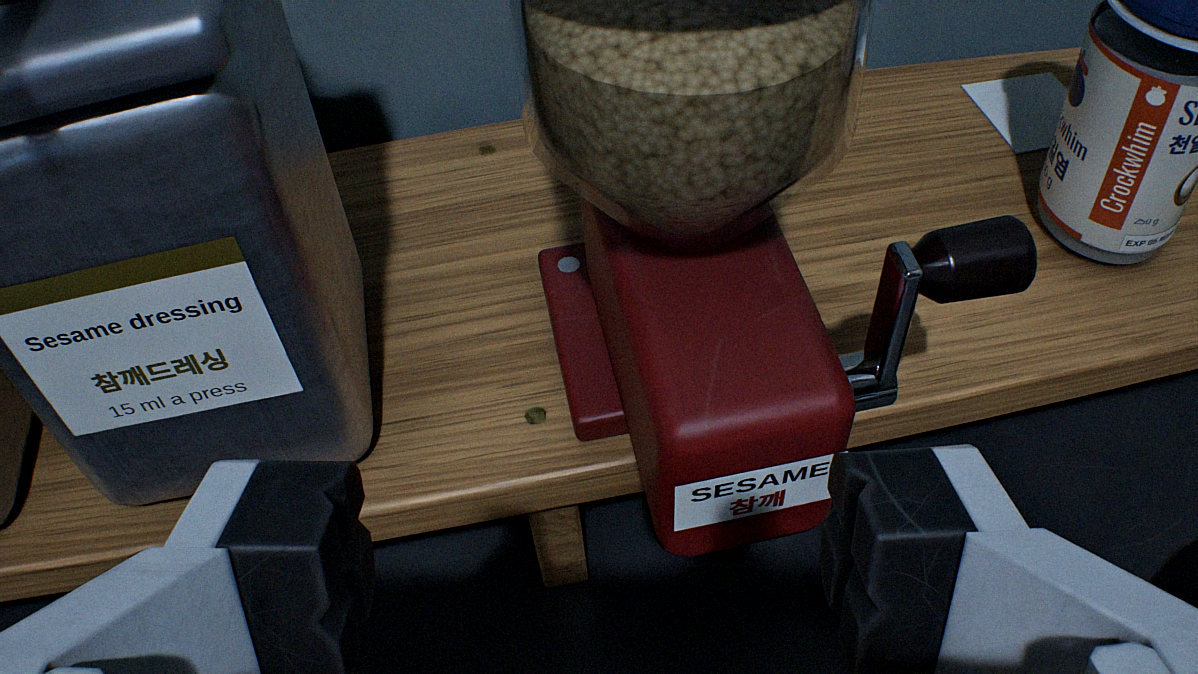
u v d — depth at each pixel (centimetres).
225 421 27.1
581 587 38.3
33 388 24.4
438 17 40.9
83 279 22.0
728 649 36.4
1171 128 29.6
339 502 9.2
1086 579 7.5
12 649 6.6
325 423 28.3
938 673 9.0
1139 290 34.5
